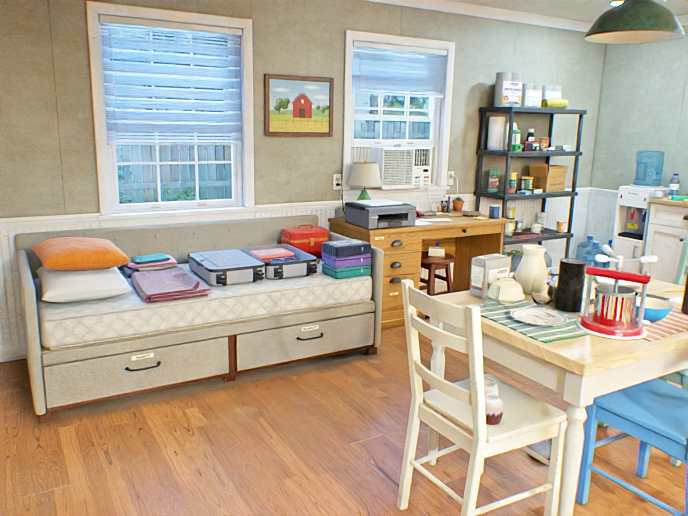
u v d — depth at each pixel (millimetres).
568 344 1981
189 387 3318
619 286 2164
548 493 2211
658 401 2263
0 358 3595
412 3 4546
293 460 2628
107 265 3126
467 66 4957
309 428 2905
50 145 3517
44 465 2548
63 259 2996
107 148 3720
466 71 4962
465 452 2725
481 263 2464
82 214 3664
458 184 5161
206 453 2668
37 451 2652
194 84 3893
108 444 2722
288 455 2667
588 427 2298
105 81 3607
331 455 2675
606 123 5817
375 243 4093
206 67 3908
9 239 3501
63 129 3535
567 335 2057
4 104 3360
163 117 3834
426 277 5178
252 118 4091
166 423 2921
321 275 3705
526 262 2539
